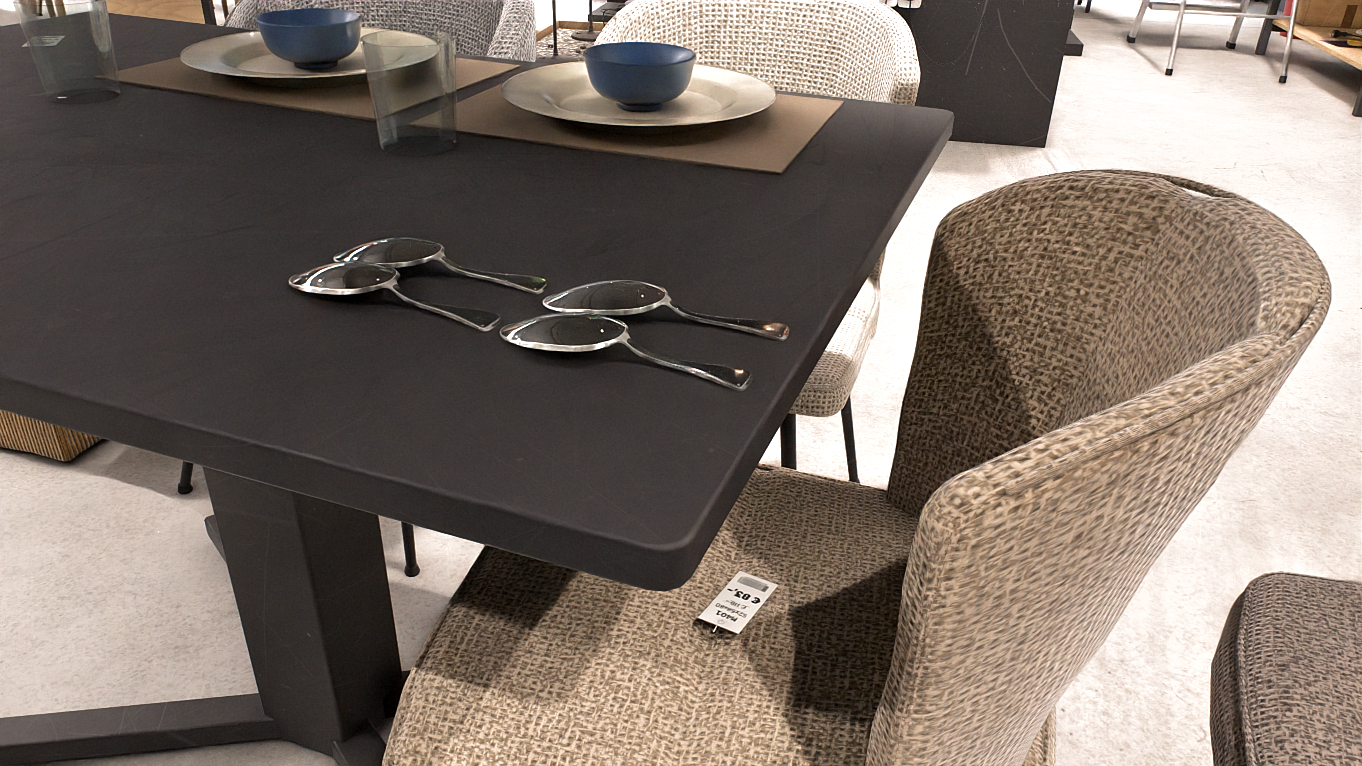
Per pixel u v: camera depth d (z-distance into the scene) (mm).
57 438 1716
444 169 842
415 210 754
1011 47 3535
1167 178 709
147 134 904
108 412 504
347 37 1088
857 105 1073
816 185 833
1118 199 717
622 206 775
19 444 1756
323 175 819
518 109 1006
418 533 1621
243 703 1243
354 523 1124
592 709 704
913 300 2470
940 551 474
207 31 1315
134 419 499
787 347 576
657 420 502
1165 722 1322
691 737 692
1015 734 575
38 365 532
